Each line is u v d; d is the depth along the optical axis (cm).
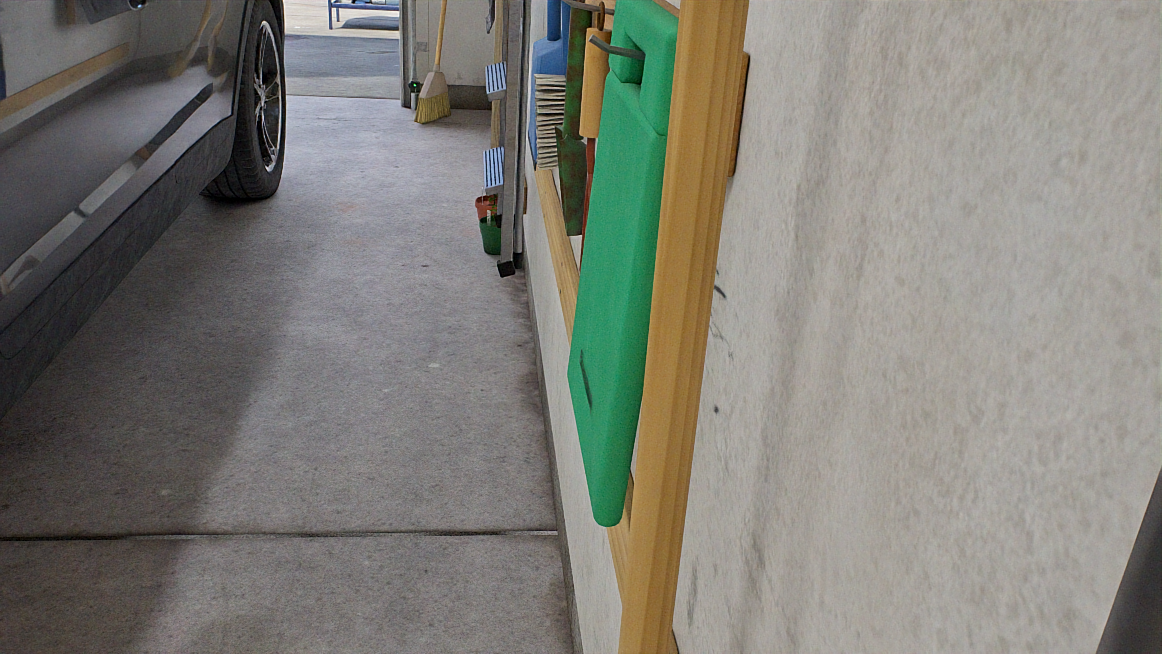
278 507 191.9
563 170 128.2
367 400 232.7
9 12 160.7
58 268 187.4
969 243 34.0
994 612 32.1
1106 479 26.6
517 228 256.8
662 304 45.4
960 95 34.8
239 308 276.3
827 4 48.0
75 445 207.8
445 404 233.1
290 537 184.0
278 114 385.0
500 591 173.1
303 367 246.1
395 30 777.5
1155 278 24.8
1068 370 28.4
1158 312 24.7
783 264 54.1
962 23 34.8
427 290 296.3
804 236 50.8
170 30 245.5
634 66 83.3
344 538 184.2
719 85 40.9
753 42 60.5
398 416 226.7
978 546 33.2
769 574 55.9
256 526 186.0
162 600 166.1
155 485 196.2
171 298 279.8
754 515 58.9
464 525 190.1
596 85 107.1
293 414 224.7
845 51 45.6
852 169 44.5
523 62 239.5
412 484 201.8
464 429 223.1
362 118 496.0
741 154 62.8
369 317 275.9
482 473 207.1
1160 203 24.7
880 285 41.3
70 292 194.7
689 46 40.6
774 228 55.8
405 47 514.6
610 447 77.3
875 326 41.8
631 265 71.8
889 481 40.2
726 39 40.2
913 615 37.9
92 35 195.3
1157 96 24.9
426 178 405.2
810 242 49.9
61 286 188.9
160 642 157.2
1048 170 29.5
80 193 197.7
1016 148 31.2
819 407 48.3
